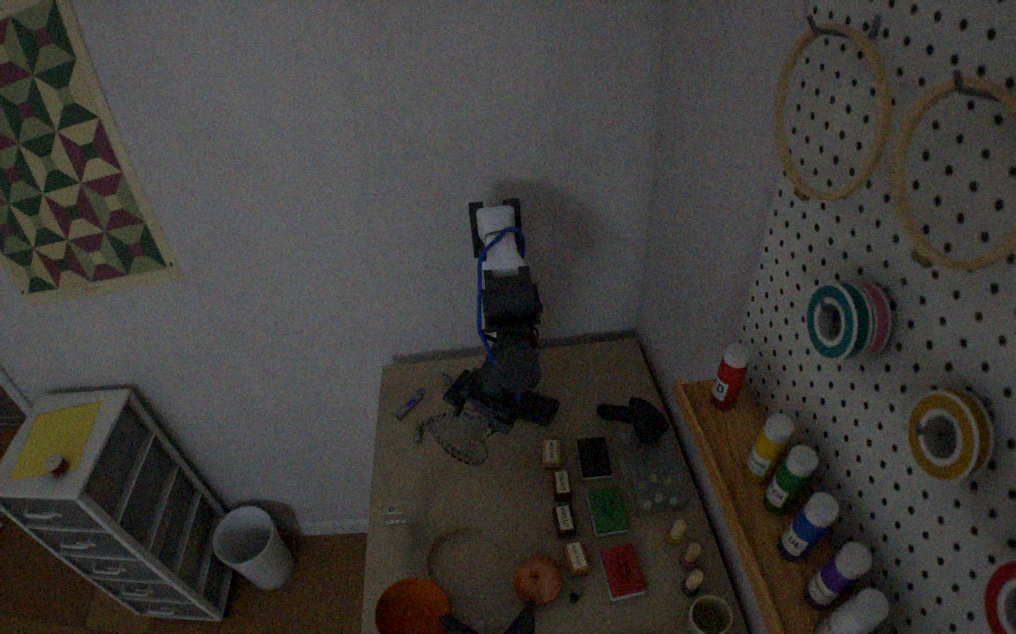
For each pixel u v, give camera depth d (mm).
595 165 1013
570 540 859
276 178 974
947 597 296
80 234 990
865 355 380
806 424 512
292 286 1138
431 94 901
